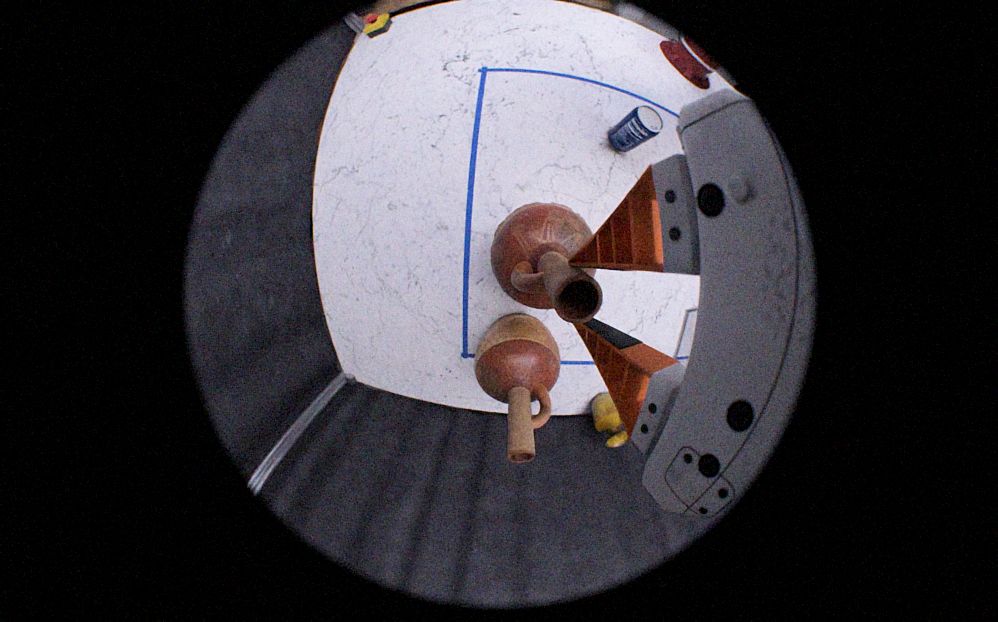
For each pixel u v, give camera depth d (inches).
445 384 20.05
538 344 11.94
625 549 4.41
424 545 5.97
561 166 12.85
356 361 20.53
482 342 13.30
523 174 13.30
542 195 13.71
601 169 12.58
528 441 7.47
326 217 15.04
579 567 4.06
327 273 17.00
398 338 18.61
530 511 10.07
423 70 10.03
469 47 9.01
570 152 12.40
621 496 10.11
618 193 13.04
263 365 9.64
